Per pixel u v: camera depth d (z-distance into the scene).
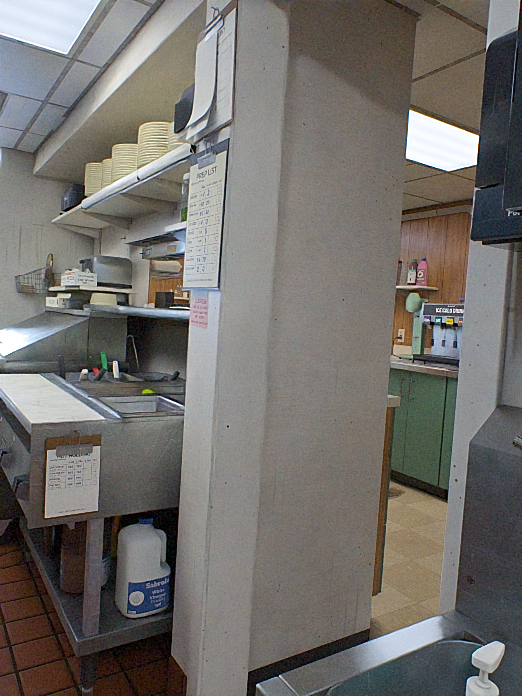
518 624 0.639
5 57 2.311
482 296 0.753
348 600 1.872
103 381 2.290
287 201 1.597
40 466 1.481
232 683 1.524
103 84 2.405
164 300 3.341
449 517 0.791
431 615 2.240
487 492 0.677
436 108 2.568
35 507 1.483
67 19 1.985
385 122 1.781
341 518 1.822
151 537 1.733
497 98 0.640
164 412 1.697
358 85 1.706
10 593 2.204
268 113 1.434
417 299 4.471
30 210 3.828
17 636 1.926
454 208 4.364
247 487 1.496
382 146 1.783
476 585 0.687
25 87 2.628
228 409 1.443
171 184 2.322
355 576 1.881
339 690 0.554
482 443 0.687
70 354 2.716
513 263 0.728
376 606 2.284
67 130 2.981
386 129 1.786
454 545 0.782
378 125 1.765
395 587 2.459
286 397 1.655
